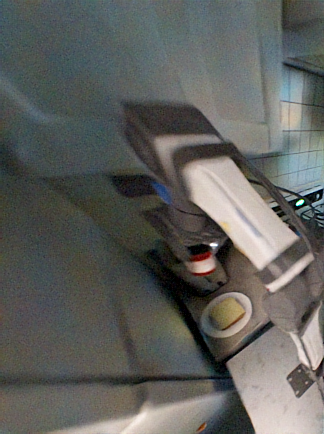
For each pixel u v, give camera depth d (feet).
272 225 0.472
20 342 0.421
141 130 0.416
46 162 0.750
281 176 3.041
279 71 1.245
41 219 0.850
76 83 0.698
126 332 0.821
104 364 0.586
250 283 2.208
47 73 0.643
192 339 1.606
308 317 0.692
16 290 0.501
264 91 1.255
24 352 0.414
